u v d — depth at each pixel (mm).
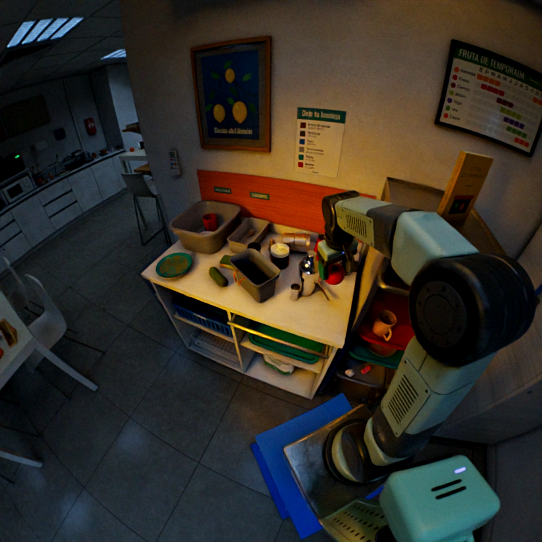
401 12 465
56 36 1026
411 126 723
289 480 568
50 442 1012
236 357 1558
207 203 1320
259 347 1202
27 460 772
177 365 1596
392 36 538
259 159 1071
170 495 943
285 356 1162
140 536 726
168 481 1003
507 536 413
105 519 749
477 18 357
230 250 1192
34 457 892
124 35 789
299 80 768
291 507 504
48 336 1240
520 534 350
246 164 1115
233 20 662
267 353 1175
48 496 732
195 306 1391
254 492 997
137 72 933
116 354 1622
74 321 1829
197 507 910
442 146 715
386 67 621
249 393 1460
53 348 1584
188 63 842
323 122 848
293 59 718
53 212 2852
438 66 540
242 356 1324
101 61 2393
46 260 2549
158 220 3235
